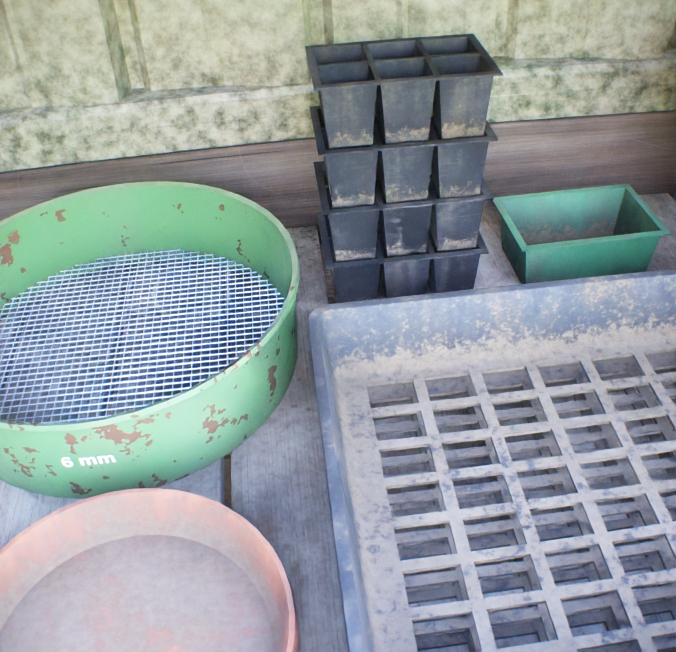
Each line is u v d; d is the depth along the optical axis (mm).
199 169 799
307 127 787
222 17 729
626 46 779
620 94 795
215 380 507
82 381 630
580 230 743
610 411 525
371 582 433
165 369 619
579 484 479
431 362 568
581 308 560
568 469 489
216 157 793
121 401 593
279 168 809
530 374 557
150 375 632
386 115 569
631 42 775
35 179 784
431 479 489
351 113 565
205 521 483
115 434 496
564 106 800
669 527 450
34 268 712
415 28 757
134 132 767
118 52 746
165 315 671
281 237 639
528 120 807
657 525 452
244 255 715
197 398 509
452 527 461
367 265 646
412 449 559
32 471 521
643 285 555
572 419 521
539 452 549
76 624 447
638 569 471
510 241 705
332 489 421
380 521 467
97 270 750
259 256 697
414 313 548
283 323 566
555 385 595
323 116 608
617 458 496
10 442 502
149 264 754
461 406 538
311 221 855
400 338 557
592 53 790
